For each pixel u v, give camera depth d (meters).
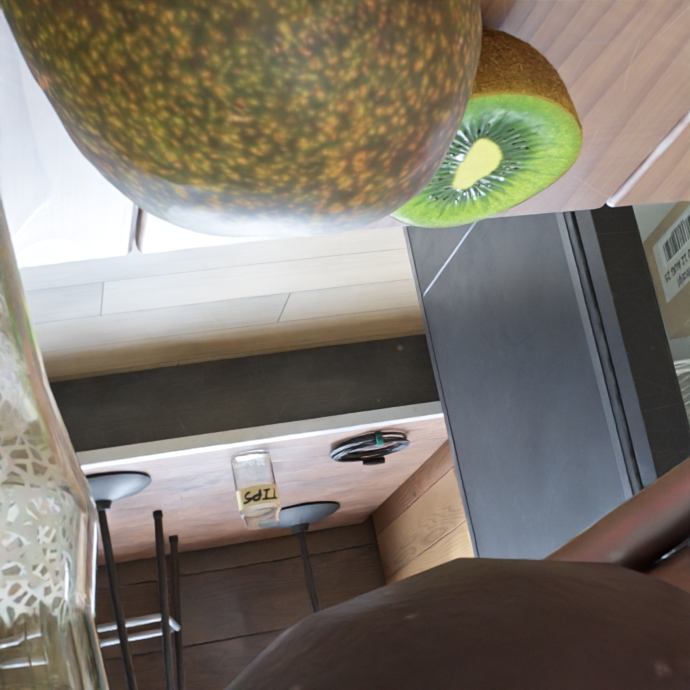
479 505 2.180
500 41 0.306
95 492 3.040
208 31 0.178
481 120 0.304
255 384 3.072
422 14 0.192
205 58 0.180
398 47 0.191
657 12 0.336
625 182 0.454
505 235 1.905
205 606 4.244
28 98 0.307
